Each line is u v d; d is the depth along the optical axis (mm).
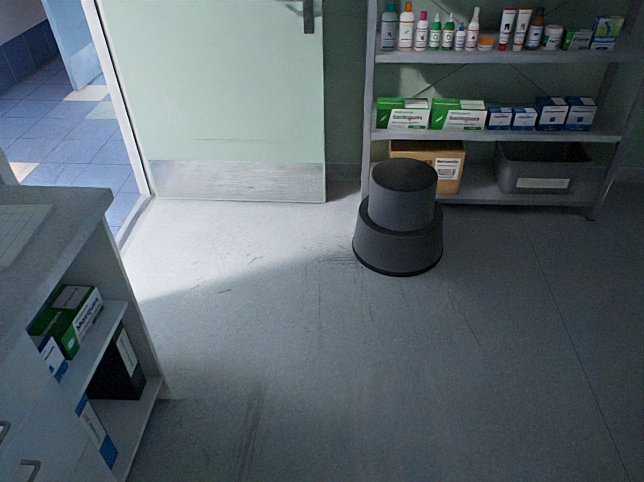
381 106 2295
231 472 1569
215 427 1689
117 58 2260
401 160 2227
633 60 2027
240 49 2194
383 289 2184
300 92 2301
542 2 2238
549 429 1663
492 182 2616
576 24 2288
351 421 1696
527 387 1789
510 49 2098
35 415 984
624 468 1560
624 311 2062
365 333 1993
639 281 2196
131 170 3007
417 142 2475
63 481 1089
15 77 4072
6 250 1016
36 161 3108
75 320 1293
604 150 2678
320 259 2346
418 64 2447
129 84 2336
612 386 1787
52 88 4012
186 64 2255
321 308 2103
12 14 4036
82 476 1166
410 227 2146
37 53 4342
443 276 2241
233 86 2305
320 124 2397
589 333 1975
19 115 3628
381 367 1865
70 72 3854
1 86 3916
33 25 4295
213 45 2192
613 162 2320
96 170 3013
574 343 1938
